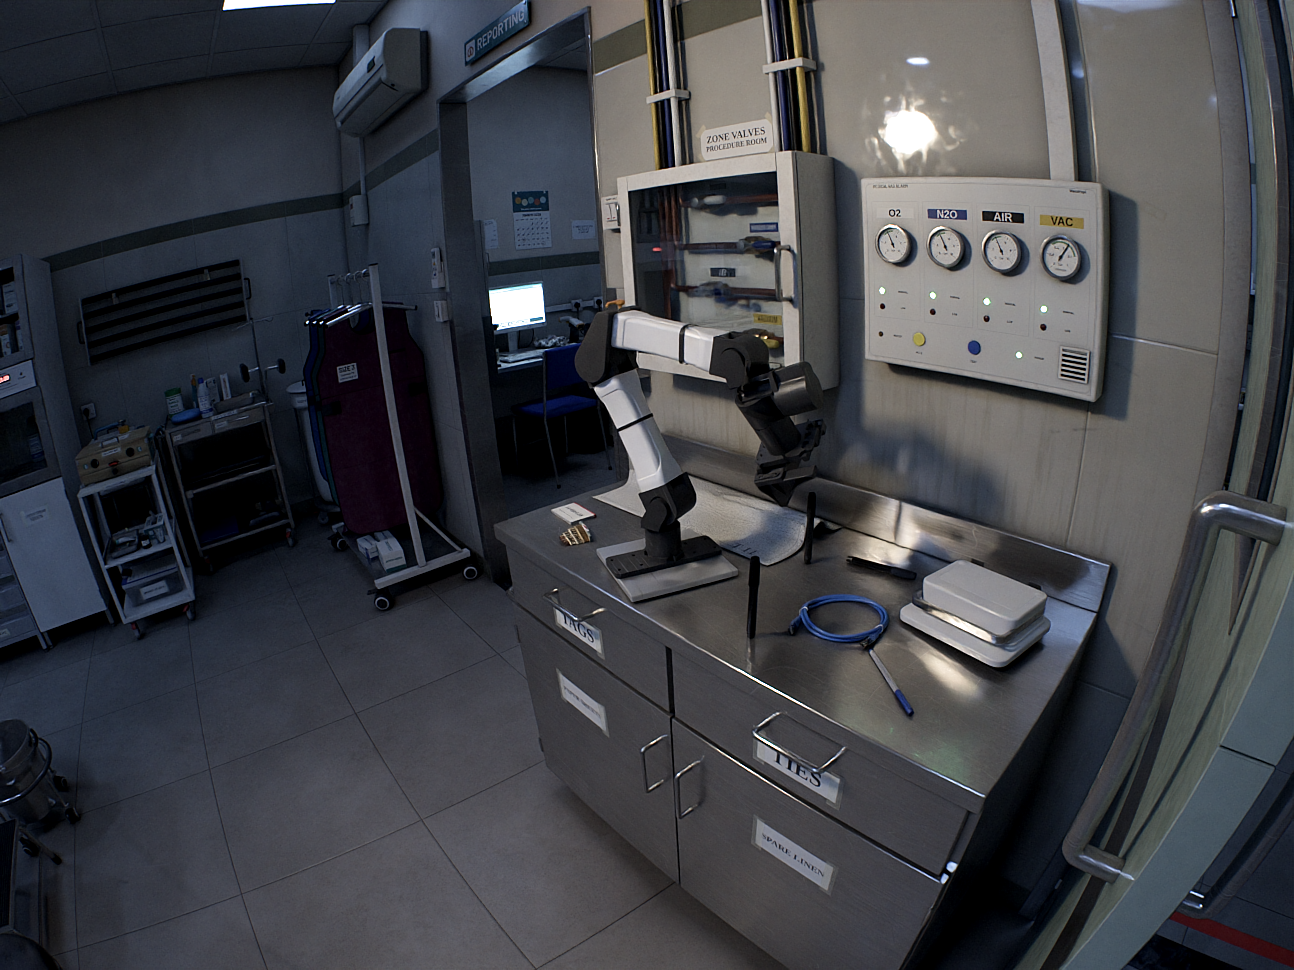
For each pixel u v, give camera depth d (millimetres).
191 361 3059
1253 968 651
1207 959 742
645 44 1281
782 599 1024
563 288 4639
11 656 2062
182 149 2648
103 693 1931
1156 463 747
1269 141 329
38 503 2055
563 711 1411
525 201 4249
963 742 666
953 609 867
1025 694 723
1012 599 820
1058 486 894
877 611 962
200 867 1255
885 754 683
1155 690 294
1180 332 667
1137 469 775
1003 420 948
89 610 2313
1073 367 775
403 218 2663
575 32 1540
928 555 1115
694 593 1064
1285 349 352
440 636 2465
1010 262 797
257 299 3245
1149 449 752
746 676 850
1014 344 842
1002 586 860
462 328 2492
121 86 2170
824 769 755
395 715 1995
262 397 3180
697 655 924
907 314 974
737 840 1004
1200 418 673
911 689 776
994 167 818
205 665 2204
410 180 2509
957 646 824
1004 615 785
